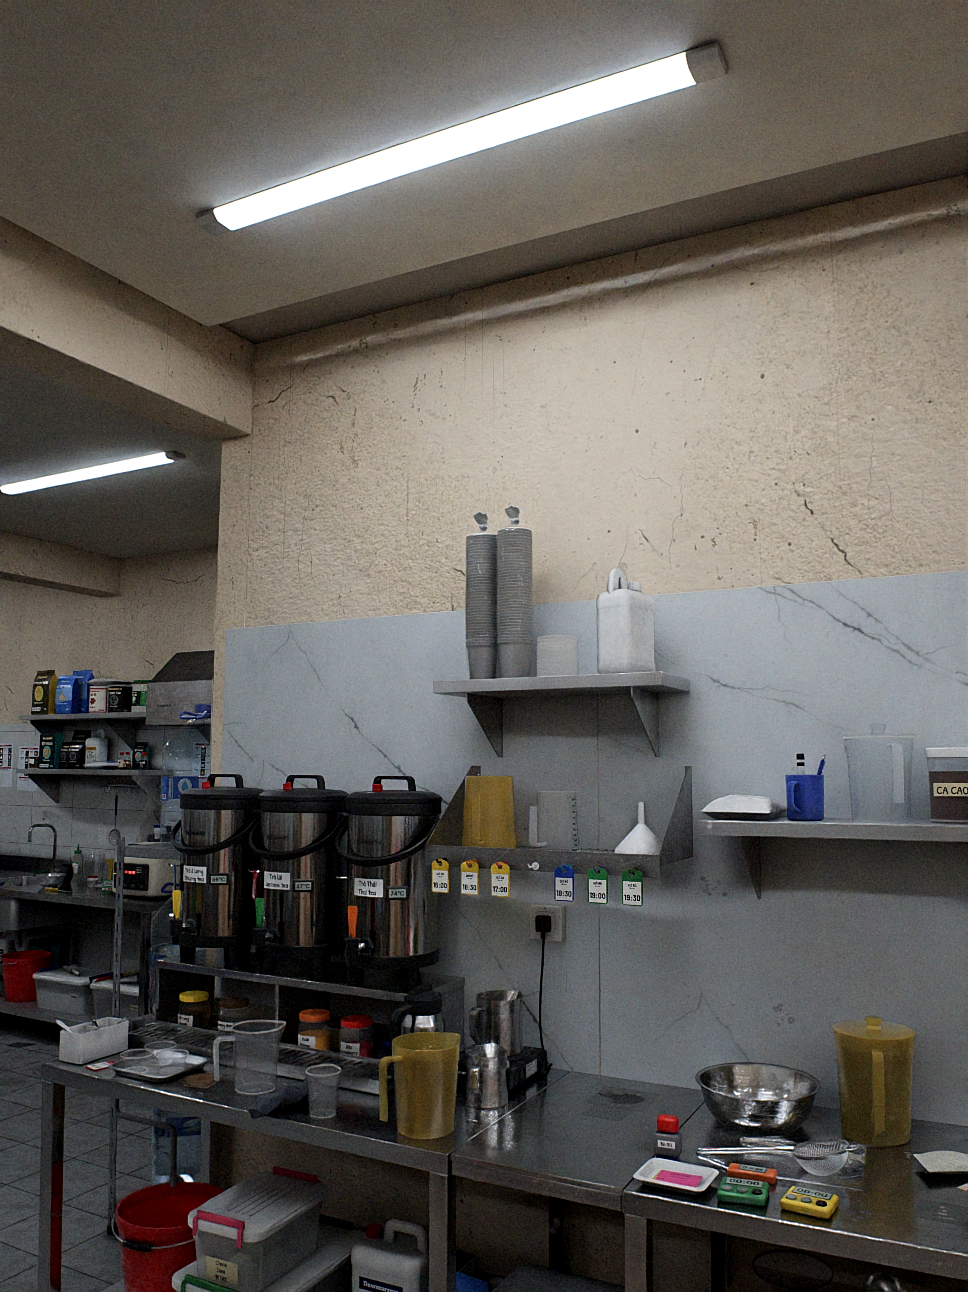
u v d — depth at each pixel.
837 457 2.259
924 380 2.186
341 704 2.828
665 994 2.315
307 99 1.844
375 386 2.892
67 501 5.013
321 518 2.935
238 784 2.776
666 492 2.444
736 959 2.247
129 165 2.046
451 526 2.722
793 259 2.352
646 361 2.503
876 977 2.106
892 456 2.203
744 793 2.278
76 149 1.987
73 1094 4.529
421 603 2.742
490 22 1.646
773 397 2.342
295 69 1.760
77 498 4.957
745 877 2.257
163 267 2.481
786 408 2.325
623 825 2.405
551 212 2.235
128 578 6.357
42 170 2.057
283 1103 2.092
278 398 3.062
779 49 1.701
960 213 2.183
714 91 1.816
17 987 5.575
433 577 2.733
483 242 2.368
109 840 6.103
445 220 2.270
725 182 2.110
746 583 2.329
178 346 2.831
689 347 2.453
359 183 2.078
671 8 1.609
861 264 2.276
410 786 2.512
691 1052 2.272
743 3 1.595
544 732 2.527
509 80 1.792
